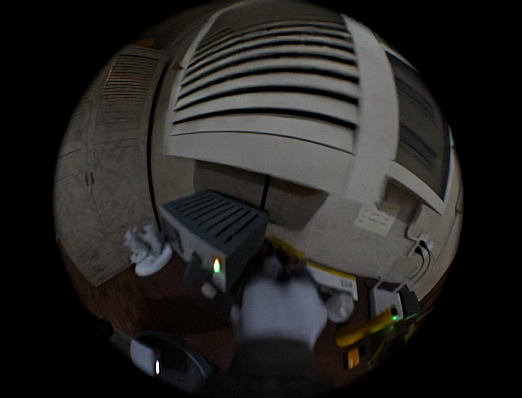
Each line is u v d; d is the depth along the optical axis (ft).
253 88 0.537
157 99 1.870
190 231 0.669
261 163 0.461
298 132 0.372
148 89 1.334
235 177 1.406
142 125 1.809
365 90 0.185
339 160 0.331
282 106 0.354
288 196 1.190
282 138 0.395
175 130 0.681
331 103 0.292
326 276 0.985
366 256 0.933
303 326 0.169
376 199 0.297
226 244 0.645
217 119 0.520
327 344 0.335
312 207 1.109
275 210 1.301
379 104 0.180
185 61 0.427
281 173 0.439
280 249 0.954
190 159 1.700
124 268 1.983
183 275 0.778
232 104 0.440
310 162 0.380
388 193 0.697
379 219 0.795
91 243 0.870
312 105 0.316
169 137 0.711
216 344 0.352
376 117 0.210
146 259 0.622
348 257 1.047
